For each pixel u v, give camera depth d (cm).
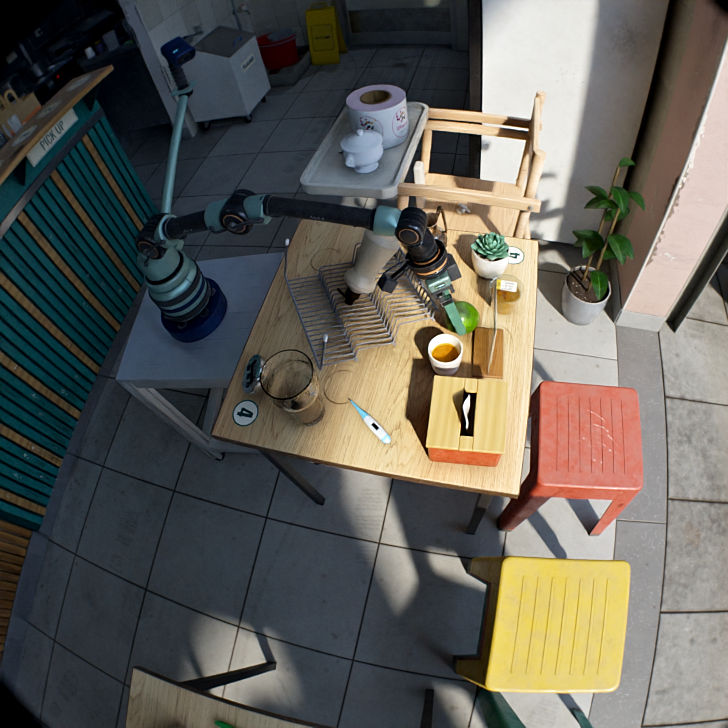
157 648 129.3
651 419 151.0
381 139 108.4
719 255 127.1
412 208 68.7
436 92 272.1
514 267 99.8
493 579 88.6
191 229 79.4
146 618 134.9
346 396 89.0
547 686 70.6
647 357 163.2
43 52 313.1
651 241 132.2
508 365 88.3
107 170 162.1
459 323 82.7
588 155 146.7
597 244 139.7
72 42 324.0
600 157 145.7
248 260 120.3
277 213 71.8
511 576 82.8
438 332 93.7
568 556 133.0
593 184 157.5
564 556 133.2
